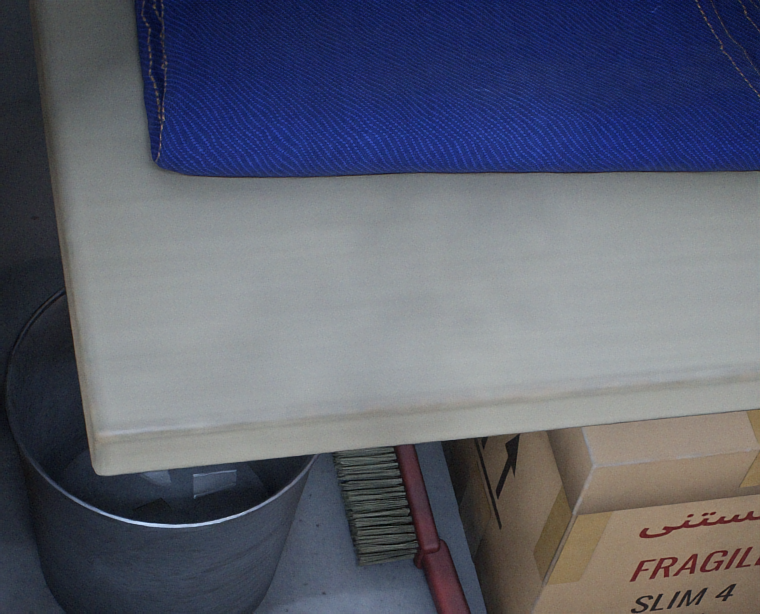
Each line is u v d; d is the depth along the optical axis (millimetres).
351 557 1402
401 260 466
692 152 485
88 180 461
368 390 443
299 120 459
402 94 472
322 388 441
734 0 533
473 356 454
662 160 485
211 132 453
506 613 1347
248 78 463
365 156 464
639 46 508
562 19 510
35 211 1228
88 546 1190
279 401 437
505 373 453
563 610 1299
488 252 473
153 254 453
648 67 501
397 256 466
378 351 450
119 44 488
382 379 446
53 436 1307
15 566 1345
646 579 1287
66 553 1224
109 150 468
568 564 1234
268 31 479
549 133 475
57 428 1308
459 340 456
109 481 1356
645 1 521
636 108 485
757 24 529
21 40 1084
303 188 473
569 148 477
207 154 454
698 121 488
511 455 1290
